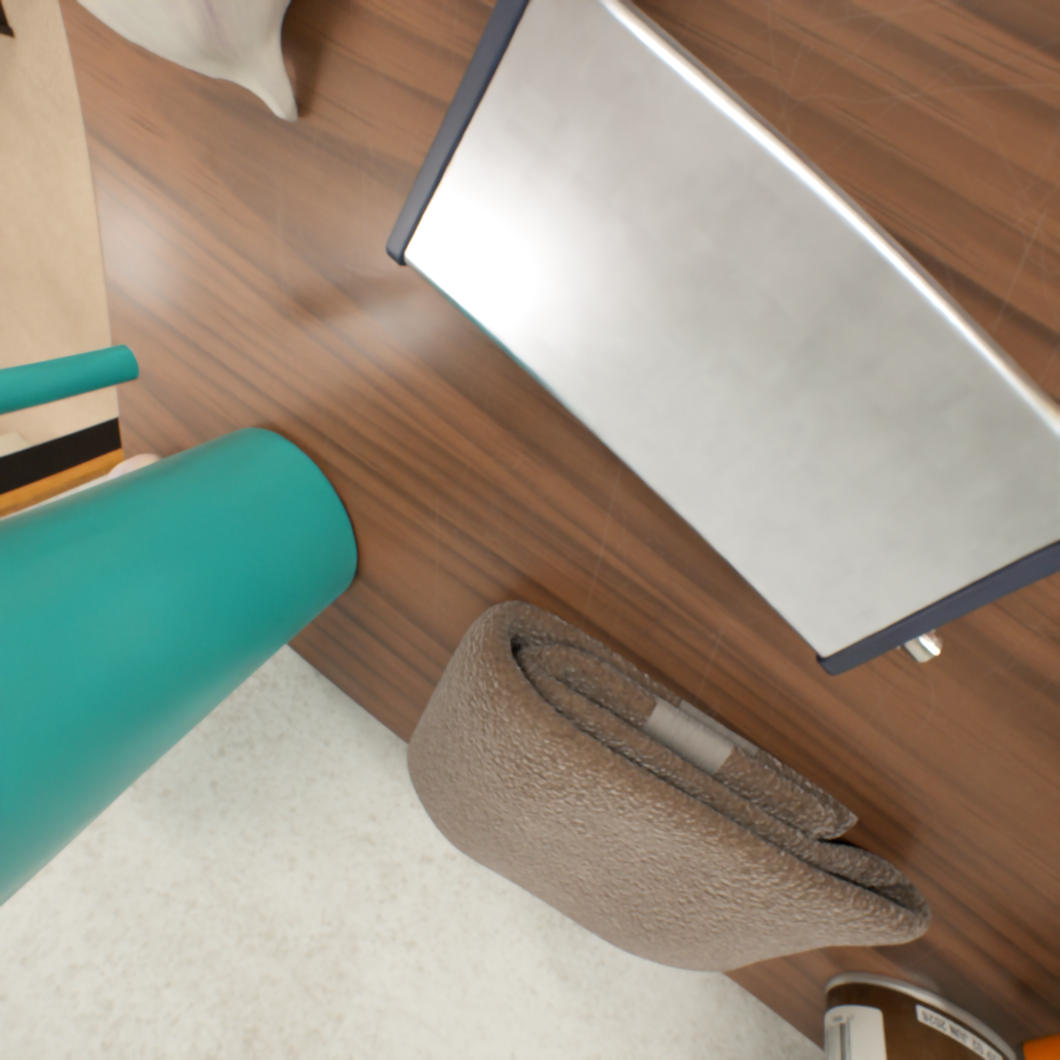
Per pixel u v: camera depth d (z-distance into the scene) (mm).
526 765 197
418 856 309
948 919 202
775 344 112
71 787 149
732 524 136
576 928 313
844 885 174
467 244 132
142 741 169
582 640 212
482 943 289
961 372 97
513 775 204
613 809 192
